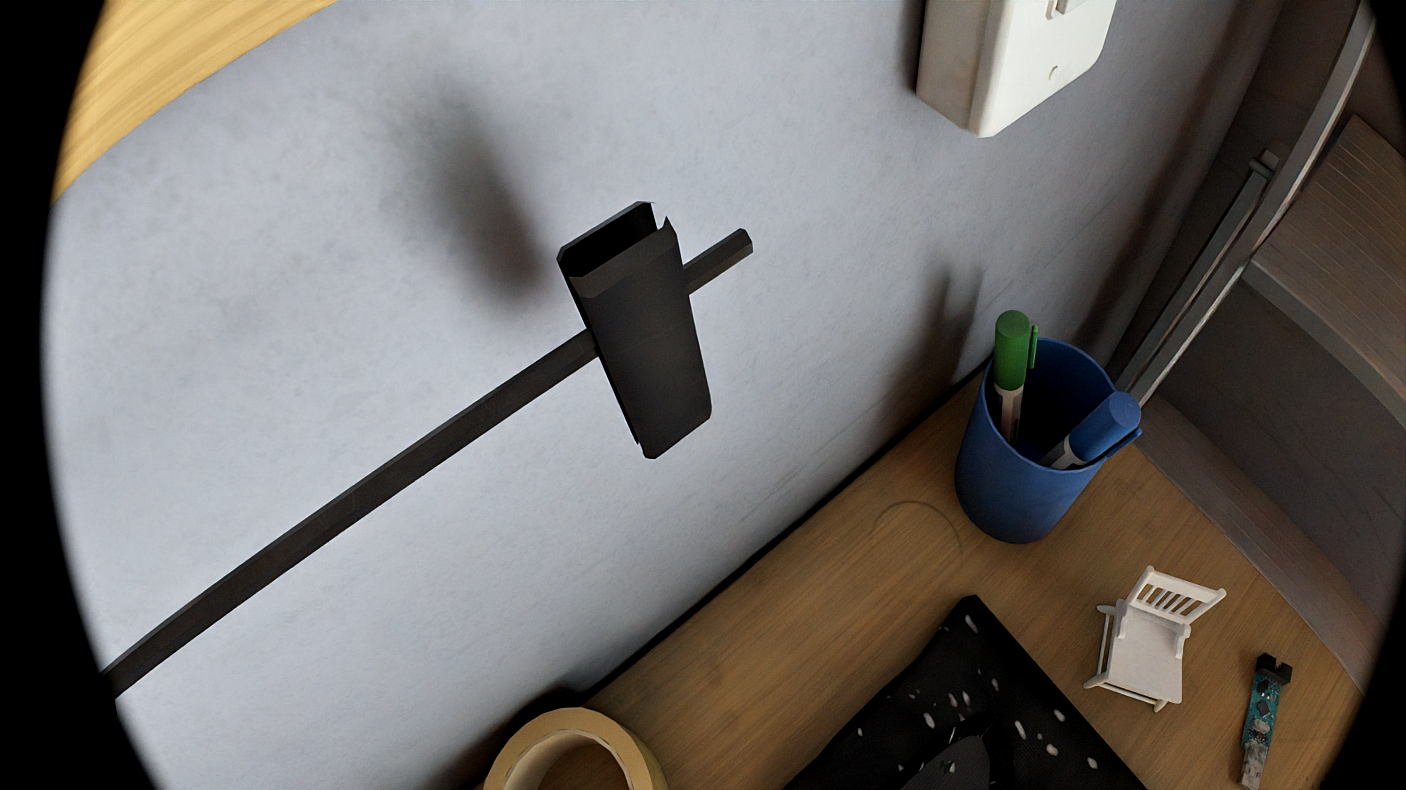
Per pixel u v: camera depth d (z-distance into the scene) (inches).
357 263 5.52
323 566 7.35
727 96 7.04
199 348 4.97
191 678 6.91
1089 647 14.06
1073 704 13.46
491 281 6.56
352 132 4.85
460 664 10.67
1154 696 12.26
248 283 4.96
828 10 7.18
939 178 10.93
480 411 4.80
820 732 13.85
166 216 4.25
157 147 3.95
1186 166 21.15
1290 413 24.87
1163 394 31.15
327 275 5.39
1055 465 13.51
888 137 9.33
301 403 5.93
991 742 12.65
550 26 5.37
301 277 5.25
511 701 12.79
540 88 5.66
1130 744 12.81
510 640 11.24
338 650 8.42
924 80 8.67
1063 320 22.03
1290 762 11.83
